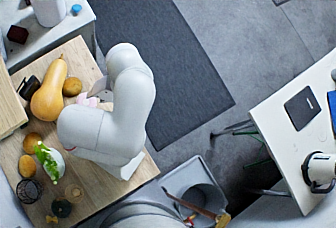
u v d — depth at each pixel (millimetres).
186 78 2003
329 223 1045
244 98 2079
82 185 934
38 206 886
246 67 2126
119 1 1995
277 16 2289
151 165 996
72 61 995
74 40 1008
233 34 2152
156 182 1464
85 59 1006
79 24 1042
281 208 1514
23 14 998
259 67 2152
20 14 995
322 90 1371
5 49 962
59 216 858
